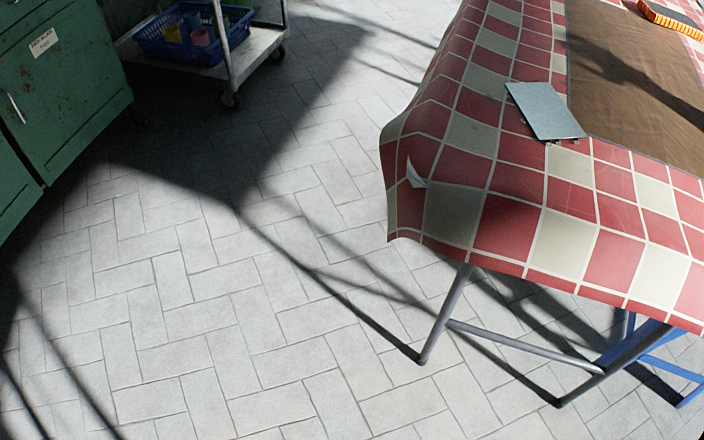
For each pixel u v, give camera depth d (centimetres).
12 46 90.4
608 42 58.4
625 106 47.8
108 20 168.4
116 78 133.9
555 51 55.2
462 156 41.1
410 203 41.7
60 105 114.9
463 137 43.0
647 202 37.6
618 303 34.5
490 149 42.3
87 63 119.2
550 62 53.2
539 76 50.9
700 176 40.3
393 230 46.1
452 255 37.9
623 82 51.3
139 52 165.9
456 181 38.6
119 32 177.8
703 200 38.1
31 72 100.1
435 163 40.6
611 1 70.4
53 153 118.2
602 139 43.6
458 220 37.9
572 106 47.1
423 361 98.7
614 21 63.9
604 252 34.4
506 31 57.7
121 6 172.2
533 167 40.5
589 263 34.9
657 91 50.6
